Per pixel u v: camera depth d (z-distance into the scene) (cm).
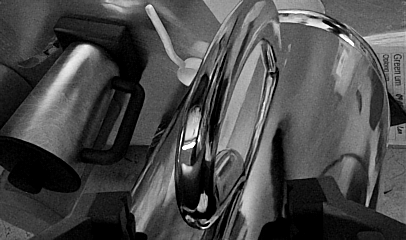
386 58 57.9
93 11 71.5
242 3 13.9
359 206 12.1
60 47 82.1
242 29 12.8
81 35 71.8
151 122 93.8
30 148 59.5
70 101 65.3
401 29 56.7
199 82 11.1
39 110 63.3
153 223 14.8
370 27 57.9
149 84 83.0
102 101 69.8
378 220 11.3
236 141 17.5
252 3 14.2
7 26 81.8
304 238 13.0
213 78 11.2
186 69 74.9
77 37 72.4
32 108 63.6
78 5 71.4
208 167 10.9
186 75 74.9
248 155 16.8
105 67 71.2
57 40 77.7
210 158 10.9
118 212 13.0
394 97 63.1
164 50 73.9
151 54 75.8
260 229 14.2
